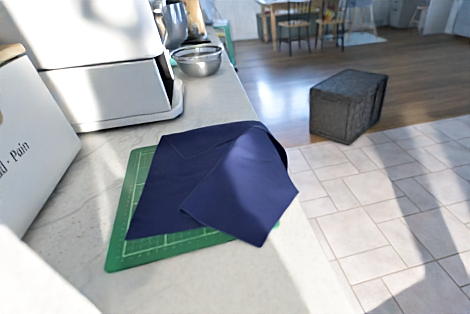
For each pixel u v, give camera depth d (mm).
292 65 4013
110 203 418
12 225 347
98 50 508
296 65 4005
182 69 868
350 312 274
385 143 2199
